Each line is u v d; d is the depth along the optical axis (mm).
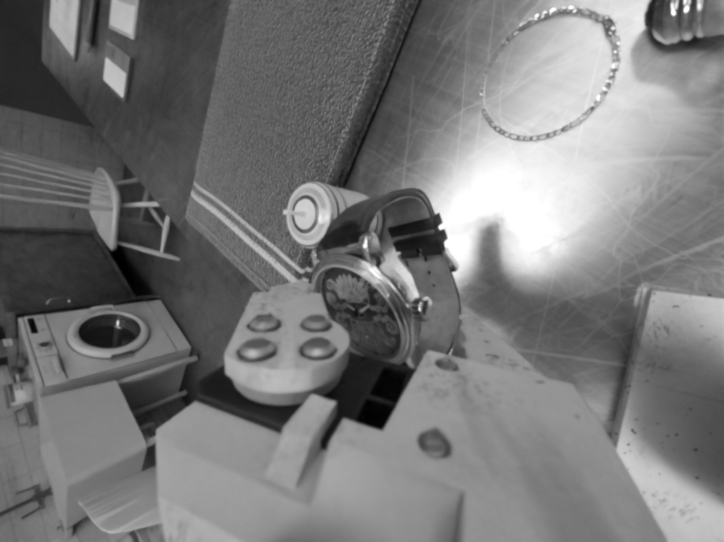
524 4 154
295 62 237
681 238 129
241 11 267
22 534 1518
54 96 1578
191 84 343
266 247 278
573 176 150
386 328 96
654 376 131
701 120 122
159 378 2241
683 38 114
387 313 92
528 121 158
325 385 50
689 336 123
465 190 181
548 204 157
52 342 1831
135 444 1600
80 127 2393
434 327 133
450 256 120
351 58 205
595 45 140
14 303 1928
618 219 141
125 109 458
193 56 336
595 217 146
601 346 150
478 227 178
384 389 63
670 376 128
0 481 1635
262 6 252
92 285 2344
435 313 135
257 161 274
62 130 2327
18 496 1622
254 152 275
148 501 1118
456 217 185
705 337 121
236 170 293
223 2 296
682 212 128
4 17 1314
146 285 2721
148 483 1202
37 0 1351
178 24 348
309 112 233
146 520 1058
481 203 176
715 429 121
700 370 122
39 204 2494
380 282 84
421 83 189
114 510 1062
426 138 191
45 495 1631
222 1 297
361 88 202
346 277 97
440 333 129
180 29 347
